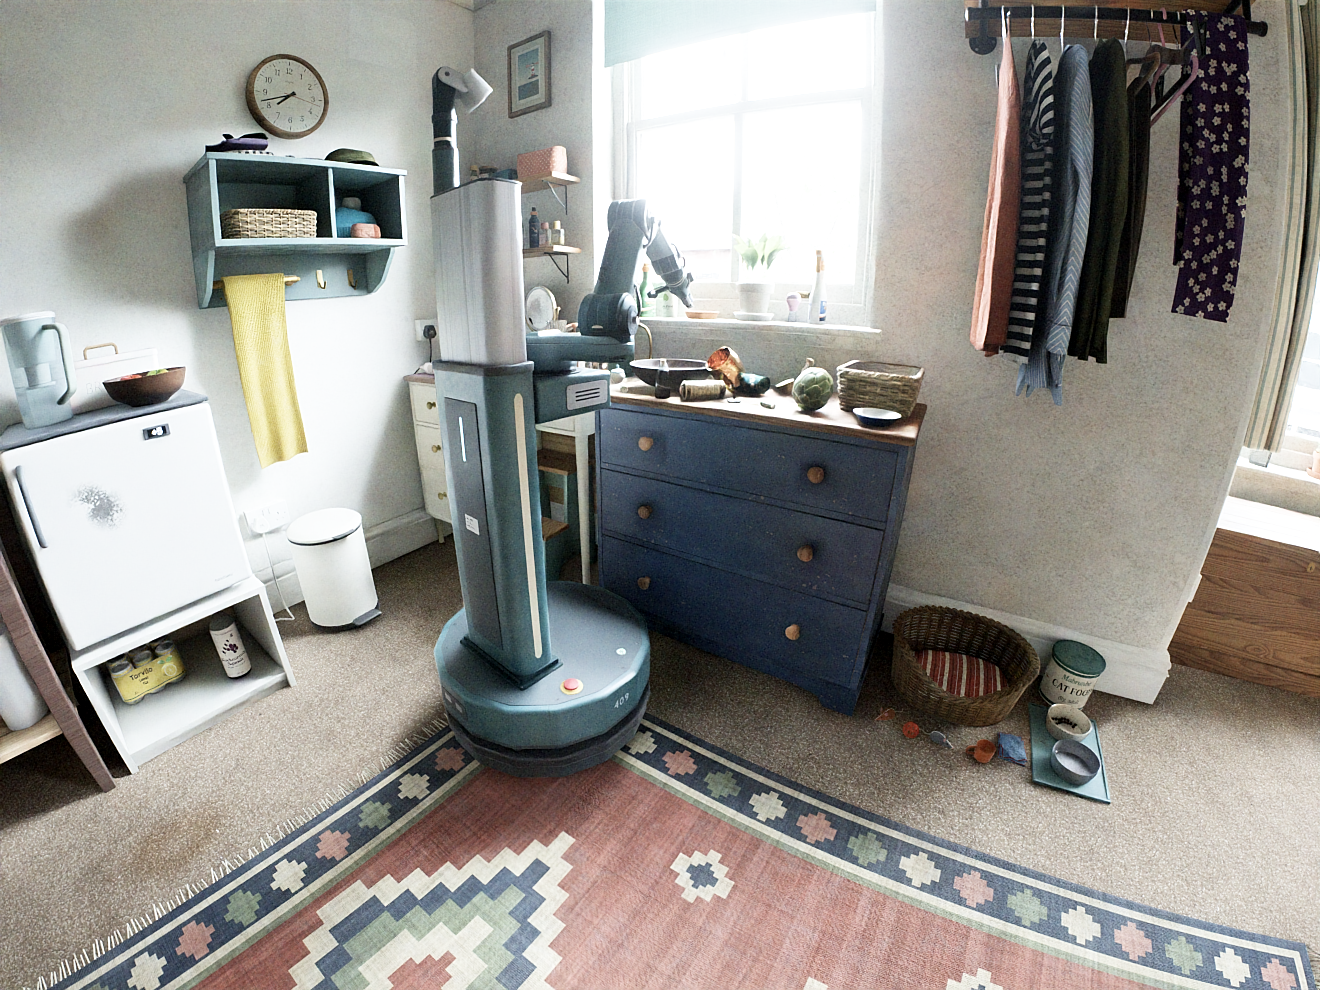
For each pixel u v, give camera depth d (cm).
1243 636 112.8
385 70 158.6
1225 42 51.2
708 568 140.6
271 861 84.0
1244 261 79.0
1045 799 94.1
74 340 104.5
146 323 120.0
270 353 144.6
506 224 79.1
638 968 71.4
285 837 89.7
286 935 70.6
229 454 148.9
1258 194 72.2
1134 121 63.1
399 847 91.3
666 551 147.4
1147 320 97.4
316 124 142.1
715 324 162.3
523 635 102.7
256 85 123.3
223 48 113.3
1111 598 118.3
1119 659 118.3
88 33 82.3
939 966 65.9
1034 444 122.2
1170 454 101.5
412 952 71.7
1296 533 104.4
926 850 87.8
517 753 104.5
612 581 163.2
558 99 172.2
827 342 146.3
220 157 105.3
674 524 142.9
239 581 118.7
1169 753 97.1
